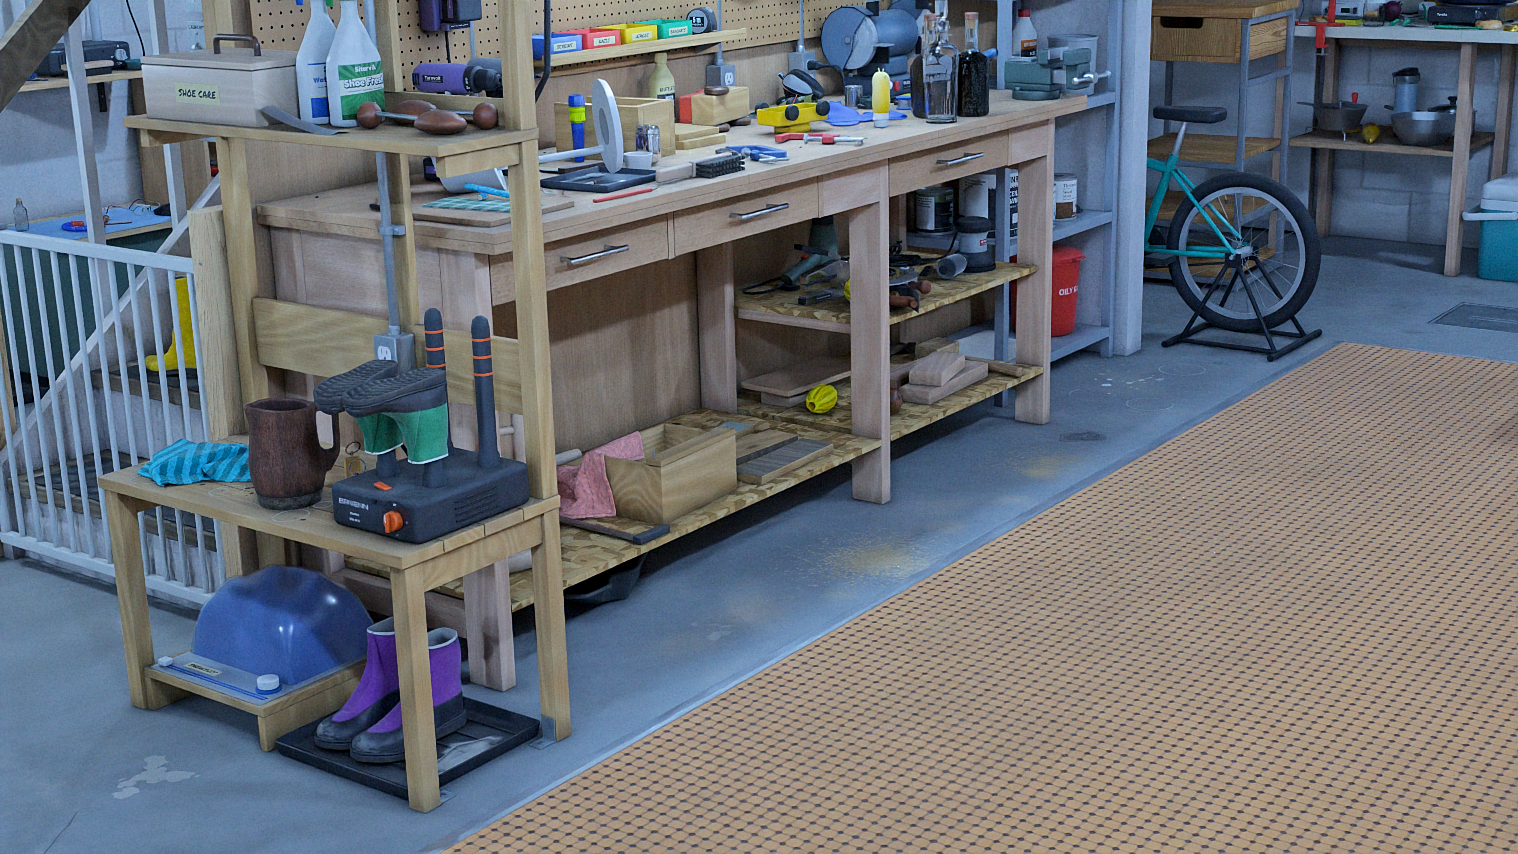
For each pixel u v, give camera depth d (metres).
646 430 4.384
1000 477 4.955
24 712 3.714
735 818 3.223
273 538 3.905
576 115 4.168
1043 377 5.355
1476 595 4.090
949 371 5.080
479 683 3.782
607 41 4.356
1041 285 5.288
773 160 4.101
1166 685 3.691
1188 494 4.770
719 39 4.660
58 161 6.309
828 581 4.278
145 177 6.554
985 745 3.463
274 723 3.524
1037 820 3.191
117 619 4.164
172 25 6.581
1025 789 3.297
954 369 5.121
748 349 5.181
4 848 3.198
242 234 3.731
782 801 3.277
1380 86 7.635
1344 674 3.719
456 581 3.862
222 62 3.349
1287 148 7.194
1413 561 4.291
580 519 4.206
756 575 4.324
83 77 4.544
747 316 4.927
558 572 3.462
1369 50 7.626
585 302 4.625
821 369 5.168
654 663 3.866
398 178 3.447
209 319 3.779
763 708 3.635
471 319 3.551
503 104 3.265
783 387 5.003
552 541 3.437
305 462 3.364
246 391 3.822
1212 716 3.555
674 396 4.954
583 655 3.914
